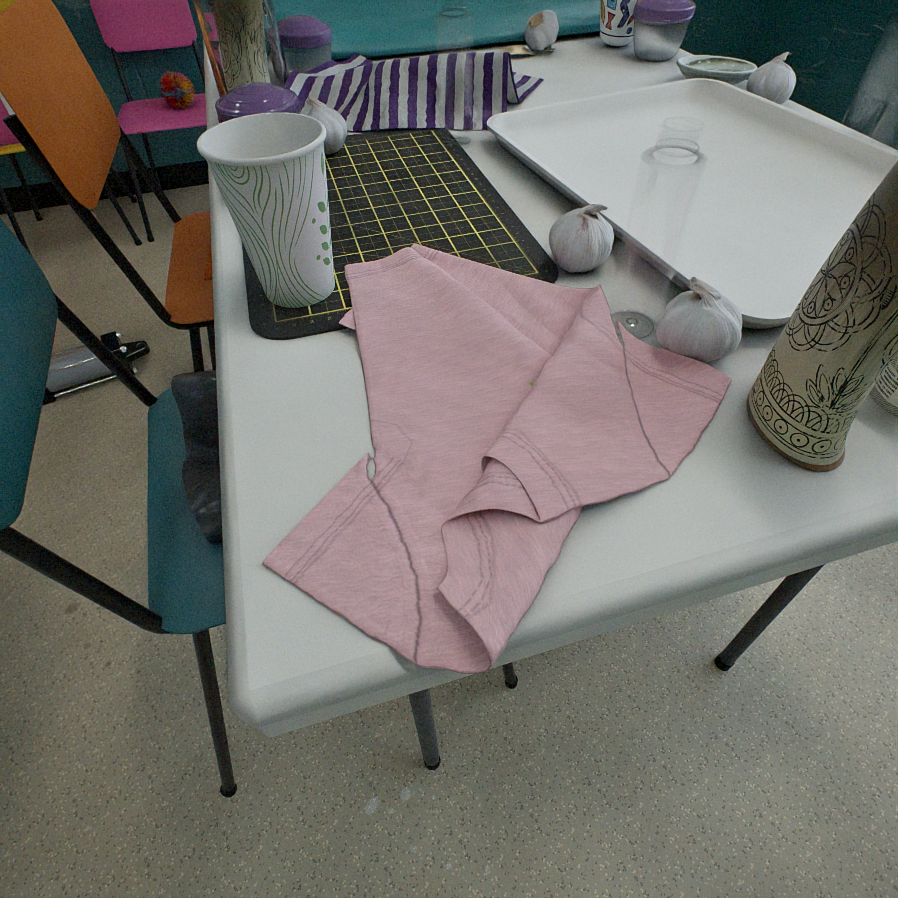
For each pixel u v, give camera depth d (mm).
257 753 901
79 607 1078
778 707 924
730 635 1006
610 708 930
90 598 506
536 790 856
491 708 936
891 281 239
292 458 325
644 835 815
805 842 804
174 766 892
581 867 792
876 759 870
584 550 280
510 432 311
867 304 250
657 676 962
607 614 268
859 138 548
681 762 875
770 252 452
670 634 1010
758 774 861
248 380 371
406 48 840
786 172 547
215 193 567
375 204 528
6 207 1796
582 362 342
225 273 460
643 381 356
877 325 251
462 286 406
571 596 264
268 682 241
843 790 844
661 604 274
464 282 432
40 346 569
